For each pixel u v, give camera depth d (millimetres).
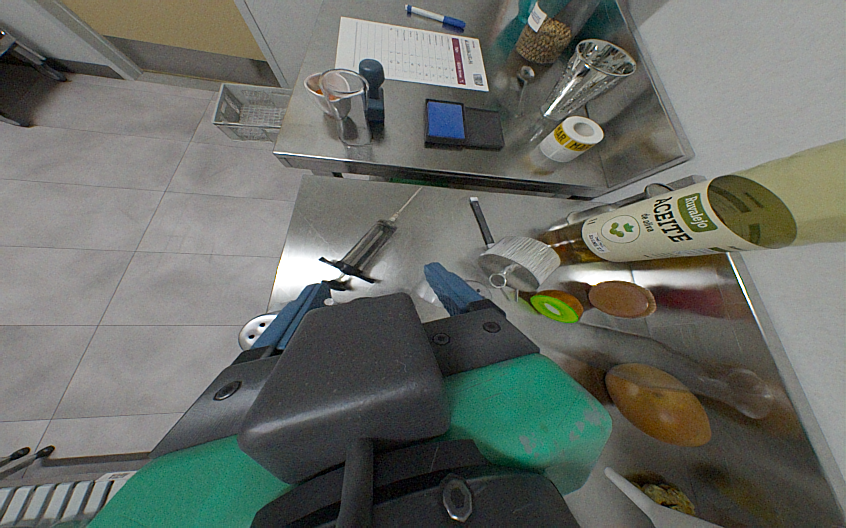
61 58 1135
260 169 1196
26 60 1050
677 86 302
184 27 1044
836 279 183
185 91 1279
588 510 219
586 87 321
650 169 307
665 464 243
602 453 237
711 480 226
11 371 795
